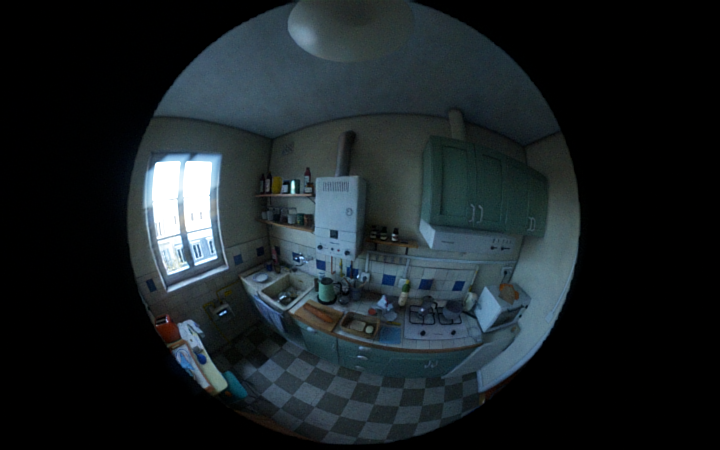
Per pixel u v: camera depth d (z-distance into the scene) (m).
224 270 0.932
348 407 0.317
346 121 1.055
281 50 0.200
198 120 0.375
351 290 1.069
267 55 0.197
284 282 1.307
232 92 0.356
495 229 0.522
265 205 1.520
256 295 0.954
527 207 0.376
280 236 1.530
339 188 0.933
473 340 0.411
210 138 0.607
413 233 1.018
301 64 0.353
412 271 1.050
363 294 1.170
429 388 0.399
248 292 1.067
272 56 0.220
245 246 1.249
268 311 0.853
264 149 1.322
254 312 1.248
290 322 0.876
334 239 1.006
